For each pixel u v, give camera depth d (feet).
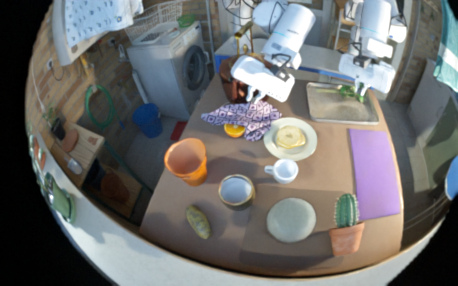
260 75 1.845
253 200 1.443
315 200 1.444
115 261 0.624
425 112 4.389
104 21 1.257
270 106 2.187
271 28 1.887
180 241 1.196
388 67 1.512
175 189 1.576
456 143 2.105
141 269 0.663
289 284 0.669
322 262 0.996
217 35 6.353
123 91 4.959
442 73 0.873
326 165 1.707
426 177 3.639
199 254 1.121
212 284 0.681
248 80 1.815
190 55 5.310
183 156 1.642
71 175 1.721
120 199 2.878
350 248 0.891
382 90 1.594
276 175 1.502
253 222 1.343
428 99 4.214
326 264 0.972
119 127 4.888
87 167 1.918
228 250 1.164
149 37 4.748
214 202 1.494
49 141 1.997
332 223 1.257
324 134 1.993
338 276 0.646
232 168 1.751
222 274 0.747
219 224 1.341
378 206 1.267
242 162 1.798
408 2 3.765
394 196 1.289
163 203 1.458
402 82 5.755
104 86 4.110
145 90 5.355
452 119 2.567
